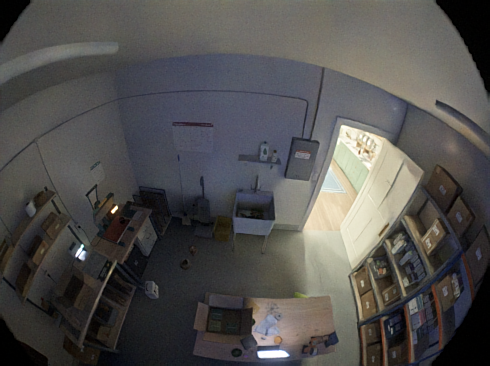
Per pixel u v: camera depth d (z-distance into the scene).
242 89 1.780
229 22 0.510
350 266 2.241
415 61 0.225
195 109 1.976
